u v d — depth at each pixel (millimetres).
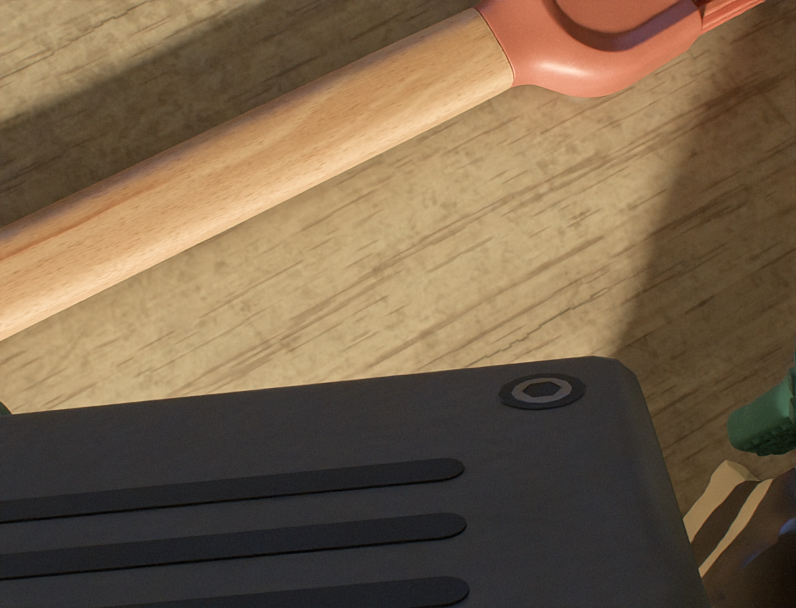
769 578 259
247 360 315
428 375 61
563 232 331
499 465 53
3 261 301
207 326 316
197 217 308
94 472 57
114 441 59
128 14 330
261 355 316
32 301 300
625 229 333
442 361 321
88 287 304
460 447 55
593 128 338
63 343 311
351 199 326
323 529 50
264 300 319
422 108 319
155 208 307
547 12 325
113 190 307
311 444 57
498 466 53
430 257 326
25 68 324
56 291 302
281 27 334
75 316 313
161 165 310
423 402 59
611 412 56
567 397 57
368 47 335
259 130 313
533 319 325
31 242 302
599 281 329
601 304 328
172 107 326
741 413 289
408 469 53
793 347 332
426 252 326
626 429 55
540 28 325
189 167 310
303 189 318
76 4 329
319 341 318
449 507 51
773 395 278
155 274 317
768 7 351
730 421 292
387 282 323
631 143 338
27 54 325
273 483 54
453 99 321
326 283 321
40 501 55
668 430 324
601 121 338
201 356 314
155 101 326
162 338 314
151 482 55
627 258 332
